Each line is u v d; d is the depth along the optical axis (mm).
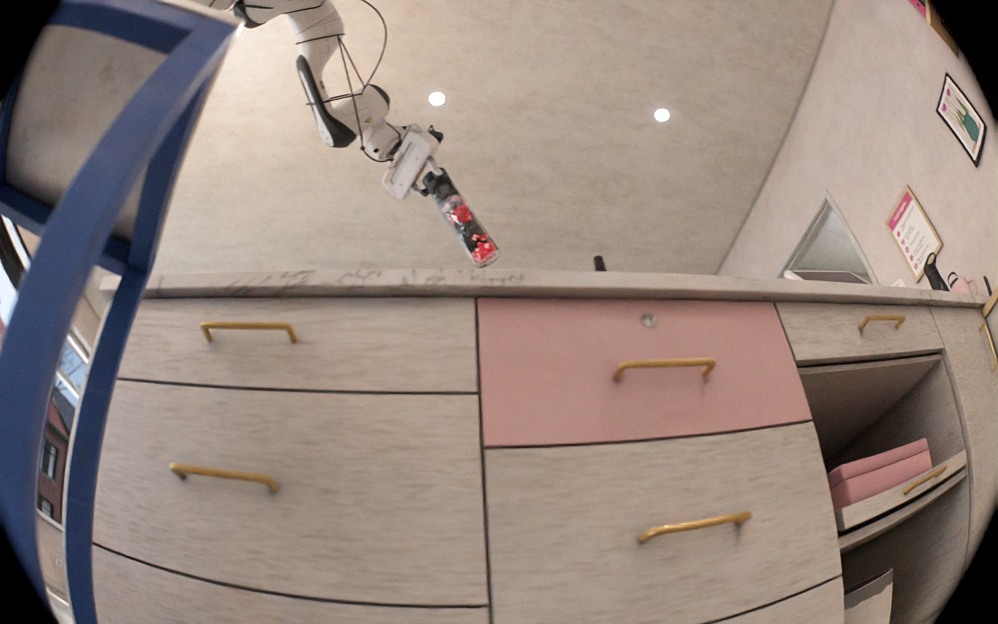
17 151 359
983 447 587
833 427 937
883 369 732
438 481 558
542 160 2636
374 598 471
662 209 2942
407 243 3079
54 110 346
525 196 2834
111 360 464
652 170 2701
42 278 168
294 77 2107
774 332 719
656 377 658
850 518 544
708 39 2019
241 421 573
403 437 586
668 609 479
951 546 542
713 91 2265
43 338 159
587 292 720
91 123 386
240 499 516
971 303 821
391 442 581
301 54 993
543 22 1990
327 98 1062
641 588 495
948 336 760
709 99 2307
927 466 631
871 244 1834
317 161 2532
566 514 546
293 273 686
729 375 668
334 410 597
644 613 477
